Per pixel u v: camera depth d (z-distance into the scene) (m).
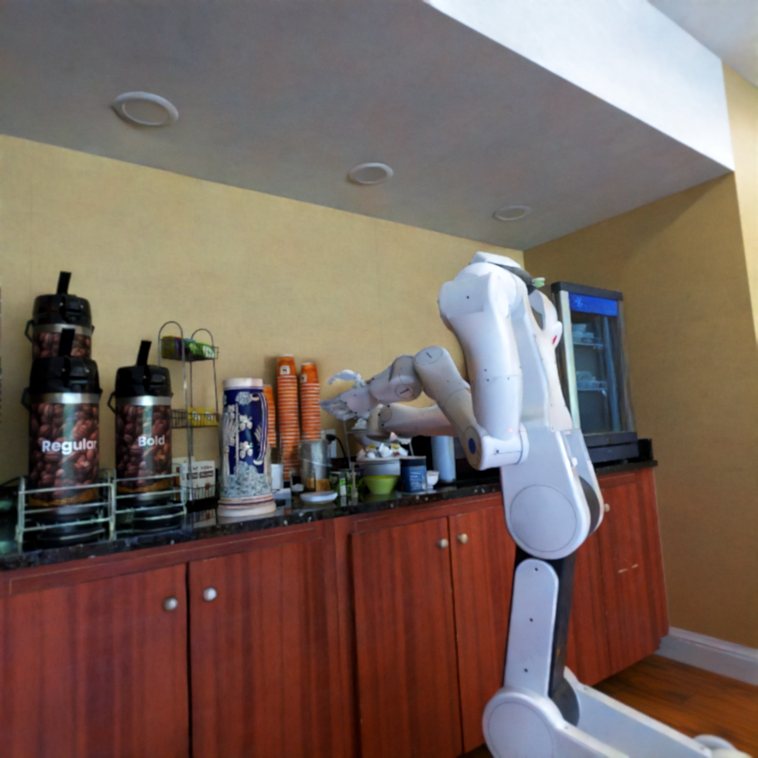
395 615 1.567
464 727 1.666
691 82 2.090
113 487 1.427
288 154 1.921
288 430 2.044
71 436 1.282
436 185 2.231
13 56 1.369
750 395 2.181
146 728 1.165
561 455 1.007
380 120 1.740
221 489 1.451
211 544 1.309
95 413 1.346
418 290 2.644
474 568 1.766
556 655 1.043
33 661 1.064
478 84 1.582
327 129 1.775
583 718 1.112
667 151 2.047
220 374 2.022
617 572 2.217
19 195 1.712
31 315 1.693
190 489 1.722
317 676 1.406
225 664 1.275
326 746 1.398
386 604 1.554
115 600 1.159
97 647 1.130
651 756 1.042
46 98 1.541
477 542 1.787
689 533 2.366
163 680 1.195
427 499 1.675
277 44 1.377
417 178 2.159
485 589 1.783
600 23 1.733
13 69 1.416
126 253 1.878
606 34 1.747
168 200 1.984
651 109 1.869
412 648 1.588
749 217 2.274
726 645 2.231
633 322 2.591
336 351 2.330
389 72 1.508
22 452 1.639
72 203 1.798
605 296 2.455
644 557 2.344
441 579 1.681
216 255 2.067
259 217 2.191
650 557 2.371
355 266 2.440
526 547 1.033
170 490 1.545
